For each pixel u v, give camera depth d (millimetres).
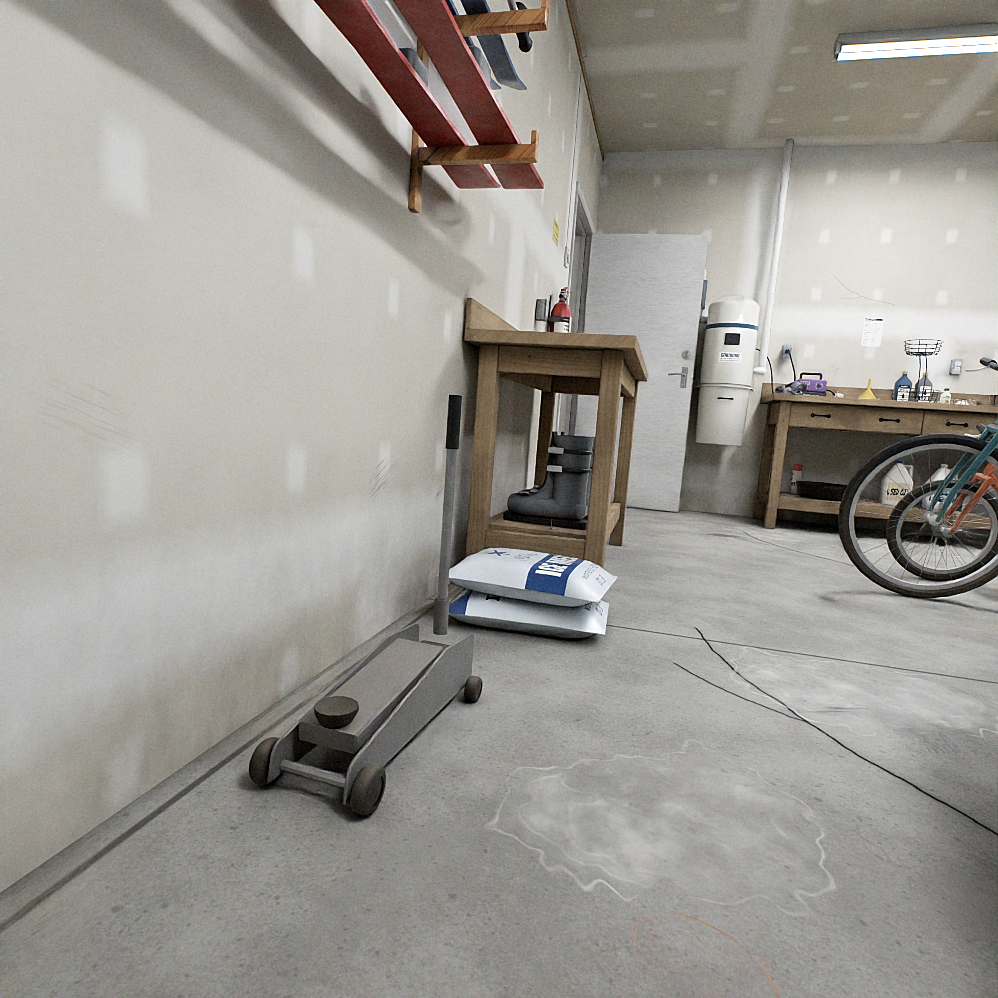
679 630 1914
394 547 1748
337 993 640
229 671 1103
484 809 961
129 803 912
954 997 691
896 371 4558
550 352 2104
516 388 2937
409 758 1088
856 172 4498
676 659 1665
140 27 799
